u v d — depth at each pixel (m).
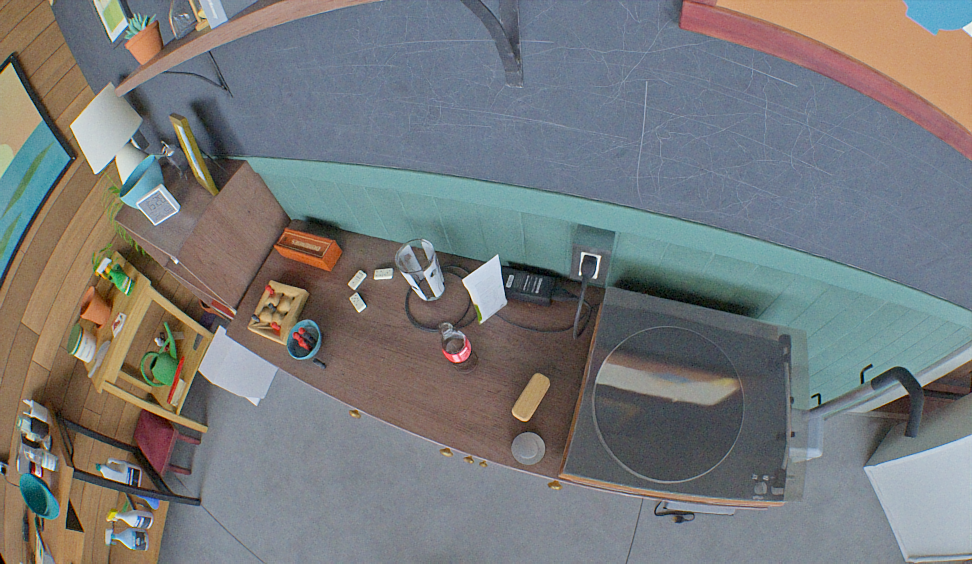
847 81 0.268
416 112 0.533
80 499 0.505
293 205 0.901
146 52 0.310
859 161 0.358
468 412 0.669
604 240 0.637
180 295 1.439
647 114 0.437
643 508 1.236
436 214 0.754
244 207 0.784
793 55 0.277
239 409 1.428
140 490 0.733
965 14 0.121
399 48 0.434
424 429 0.649
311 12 0.206
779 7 0.251
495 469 1.350
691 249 0.626
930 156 0.287
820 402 0.697
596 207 0.598
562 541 1.179
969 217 0.304
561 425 0.653
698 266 0.659
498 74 0.445
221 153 0.771
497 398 0.685
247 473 1.247
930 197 0.330
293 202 0.886
